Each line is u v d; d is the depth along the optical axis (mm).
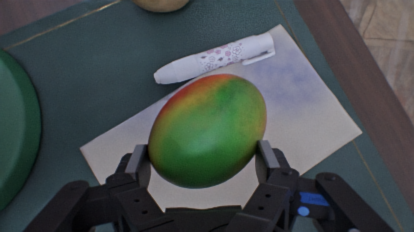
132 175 174
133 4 284
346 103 267
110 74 274
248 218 122
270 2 283
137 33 280
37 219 137
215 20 281
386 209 253
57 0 286
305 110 265
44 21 283
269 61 272
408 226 251
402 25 1103
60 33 281
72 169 261
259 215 128
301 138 262
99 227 253
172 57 276
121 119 267
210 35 279
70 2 286
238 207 145
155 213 130
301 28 279
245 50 260
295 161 259
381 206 253
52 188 259
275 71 271
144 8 259
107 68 275
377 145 261
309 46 276
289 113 264
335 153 261
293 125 263
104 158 260
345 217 136
